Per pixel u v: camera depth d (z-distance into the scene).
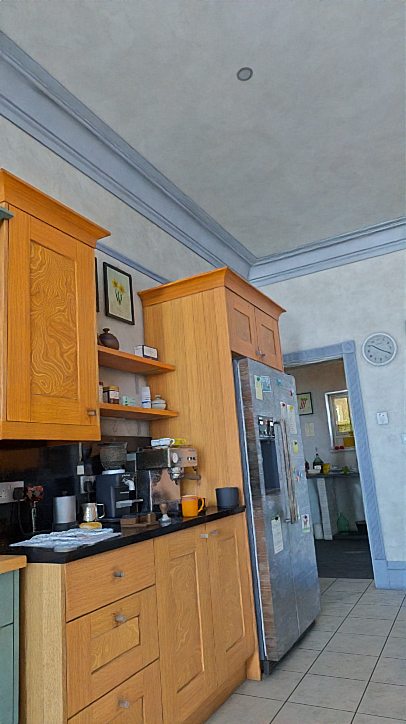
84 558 1.620
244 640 2.515
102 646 1.635
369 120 3.033
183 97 2.724
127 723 1.677
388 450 4.291
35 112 2.641
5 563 1.485
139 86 2.621
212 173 3.450
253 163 3.373
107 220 3.137
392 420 4.313
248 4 2.204
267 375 3.188
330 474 6.945
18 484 2.146
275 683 2.523
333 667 2.660
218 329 3.012
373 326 4.516
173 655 1.960
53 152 2.779
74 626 1.533
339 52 2.505
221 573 2.435
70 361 2.133
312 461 7.590
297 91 2.747
